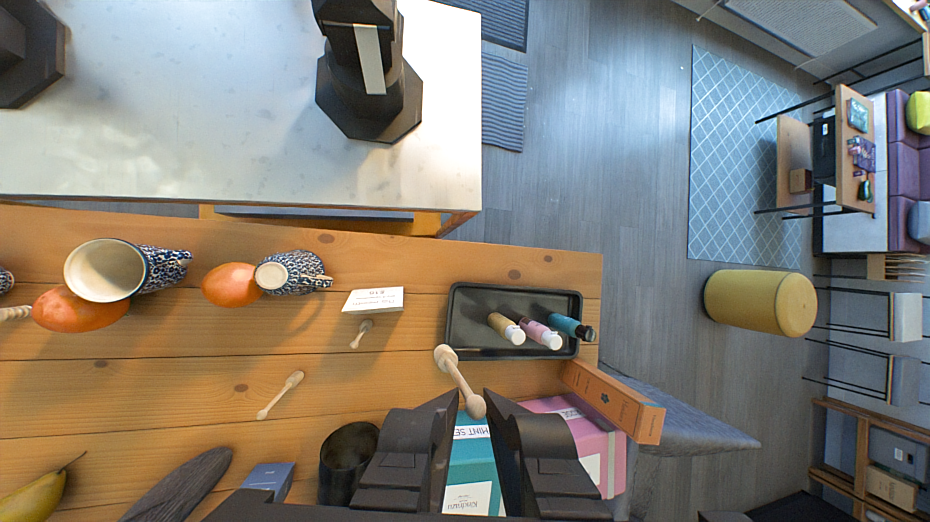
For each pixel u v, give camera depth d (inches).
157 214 36.47
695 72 68.86
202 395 14.11
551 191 55.66
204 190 13.87
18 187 11.63
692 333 67.81
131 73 12.92
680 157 67.09
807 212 74.18
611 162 60.44
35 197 12.47
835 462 84.38
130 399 13.18
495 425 4.63
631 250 61.96
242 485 13.37
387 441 2.92
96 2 12.45
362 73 13.28
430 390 17.81
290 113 15.10
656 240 64.33
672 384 65.59
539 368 20.28
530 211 54.15
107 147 12.65
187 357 13.94
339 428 15.63
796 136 73.02
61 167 12.11
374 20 10.56
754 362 75.39
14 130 11.57
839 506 82.87
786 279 54.00
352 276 16.44
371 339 16.74
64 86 12.12
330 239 16.08
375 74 12.77
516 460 3.96
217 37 14.03
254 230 14.90
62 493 12.02
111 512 12.85
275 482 13.84
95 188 12.51
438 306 18.02
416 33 17.28
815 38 71.12
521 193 53.57
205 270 14.20
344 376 16.25
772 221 78.14
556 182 56.04
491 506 13.72
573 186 57.30
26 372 11.96
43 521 11.20
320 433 15.82
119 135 12.79
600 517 2.10
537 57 54.94
